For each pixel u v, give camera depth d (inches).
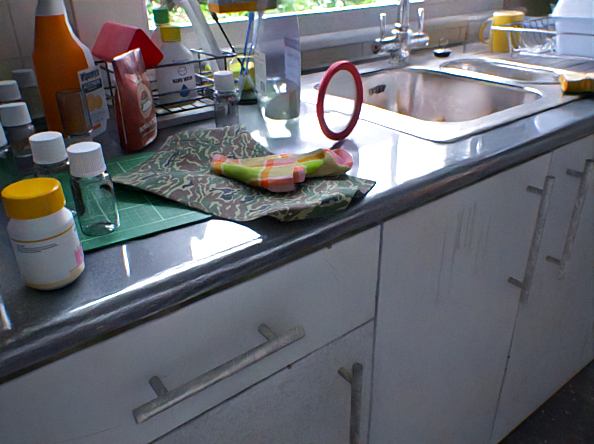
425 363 33.23
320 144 29.84
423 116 48.84
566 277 43.04
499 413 44.78
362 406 30.32
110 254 19.34
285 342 21.64
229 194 23.17
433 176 25.54
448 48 56.28
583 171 34.89
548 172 34.38
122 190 24.30
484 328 36.81
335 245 23.74
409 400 33.69
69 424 18.38
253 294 21.64
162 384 19.62
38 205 15.95
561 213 37.84
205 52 35.69
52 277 16.91
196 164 26.70
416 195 24.85
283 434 26.49
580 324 49.67
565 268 38.06
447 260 30.34
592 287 47.96
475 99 44.01
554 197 36.16
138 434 20.51
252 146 27.64
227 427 23.63
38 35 28.48
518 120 33.04
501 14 53.58
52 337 15.94
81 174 19.16
